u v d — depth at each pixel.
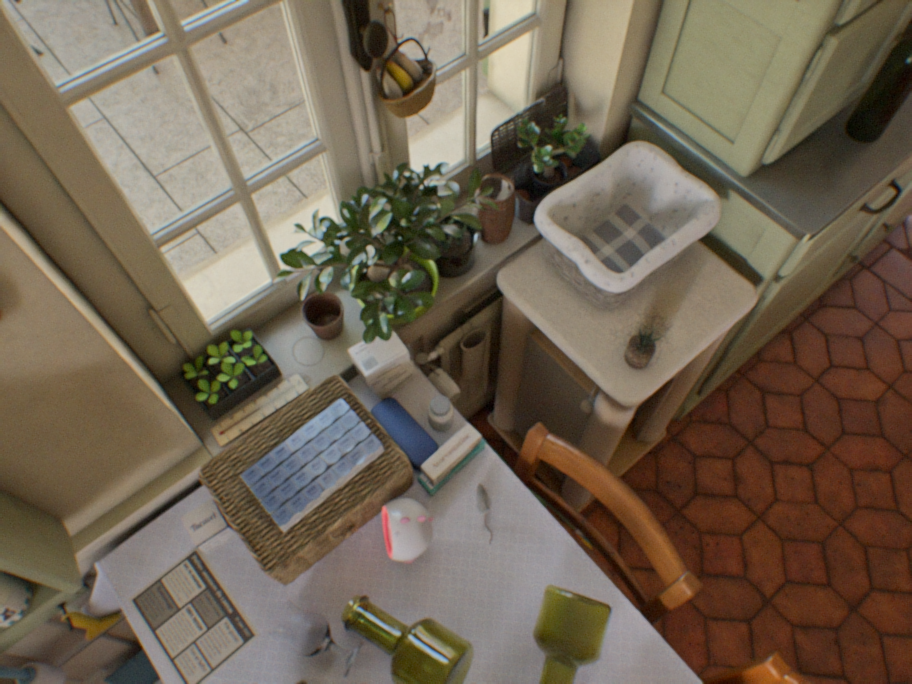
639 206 1.599
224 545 1.323
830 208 1.391
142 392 1.134
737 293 1.510
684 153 1.494
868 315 2.443
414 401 1.461
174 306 1.271
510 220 1.528
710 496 2.142
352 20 1.051
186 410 1.403
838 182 1.423
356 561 1.307
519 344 1.726
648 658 1.223
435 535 1.329
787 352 2.376
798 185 1.420
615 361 1.435
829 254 1.836
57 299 0.894
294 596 1.278
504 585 1.284
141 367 1.250
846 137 1.481
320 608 1.268
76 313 0.931
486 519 1.342
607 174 1.501
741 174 1.430
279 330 1.489
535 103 1.525
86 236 1.060
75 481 1.180
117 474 1.246
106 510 1.302
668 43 1.383
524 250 1.674
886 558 2.048
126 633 1.712
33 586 1.080
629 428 2.217
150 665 1.799
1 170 0.905
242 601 1.275
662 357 1.438
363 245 1.303
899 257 2.558
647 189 1.578
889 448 2.210
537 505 1.353
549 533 1.328
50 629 1.426
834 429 2.241
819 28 1.129
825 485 2.156
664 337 1.461
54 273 0.962
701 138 1.459
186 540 1.329
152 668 1.813
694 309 1.492
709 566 2.043
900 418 2.257
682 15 1.318
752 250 1.541
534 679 1.209
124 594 1.281
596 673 1.213
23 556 0.975
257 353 1.396
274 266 1.390
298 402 1.326
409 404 1.458
